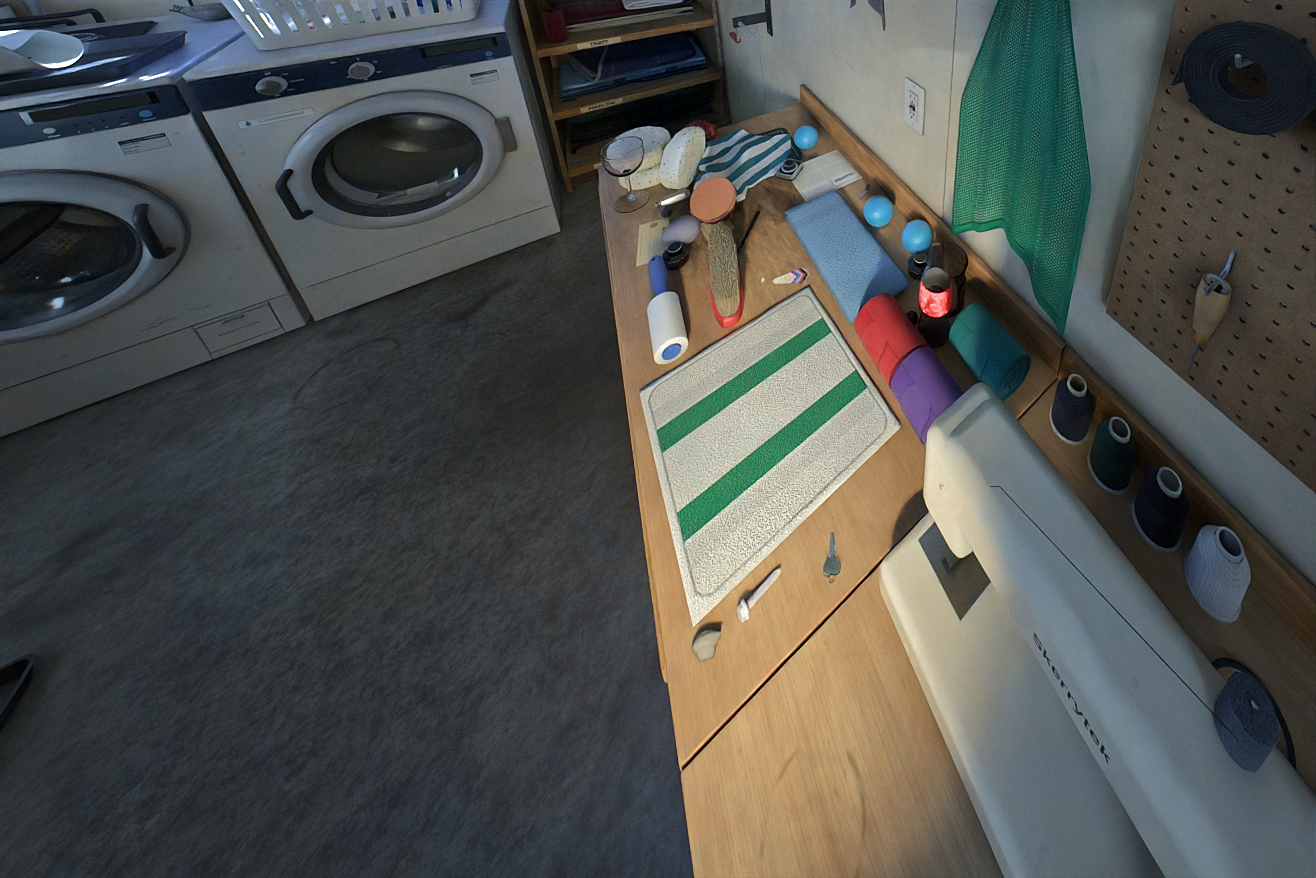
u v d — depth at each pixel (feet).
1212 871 0.883
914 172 3.508
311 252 5.003
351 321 5.262
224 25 5.217
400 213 5.259
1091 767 1.353
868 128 4.014
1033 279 2.334
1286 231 1.496
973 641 1.562
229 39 4.909
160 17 5.377
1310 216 1.437
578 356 4.981
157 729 2.856
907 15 3.223
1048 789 1.320
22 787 2.672
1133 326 2.037
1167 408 2.065
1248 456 1.806
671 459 2.138
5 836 2.542
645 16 7.606
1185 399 1.986
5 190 3.715
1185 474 1.982
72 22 5.143
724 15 7.600
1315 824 0.918
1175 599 1.791
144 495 3.848
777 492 2.040
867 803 1.391
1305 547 1.693
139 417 4.352
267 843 2.545
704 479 2.074
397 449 4.185
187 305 4.573
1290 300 1.521
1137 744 1.003
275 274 4.884
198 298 4.604
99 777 2.707
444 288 5.678
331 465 4.066
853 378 2.486
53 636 3.170
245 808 2.634
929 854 1.323
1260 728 0.944
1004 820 1.277
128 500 3.817
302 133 4.724
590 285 5.775
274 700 2.963
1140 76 1.903
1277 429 1.622
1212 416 1.899
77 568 3.461
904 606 1.632
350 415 4.417
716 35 7.981
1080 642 1.125
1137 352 2.144
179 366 4.657
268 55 4.563
